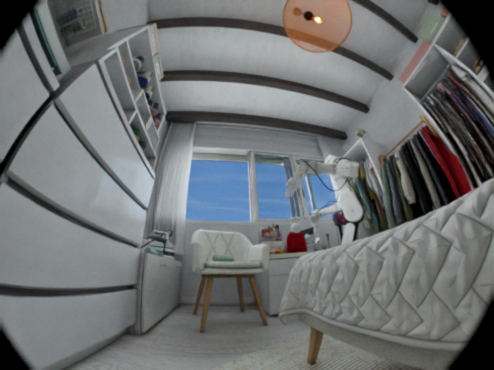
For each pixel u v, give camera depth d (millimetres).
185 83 1971
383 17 810
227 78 1818
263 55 1649
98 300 400
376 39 1159
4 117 101
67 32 298
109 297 470
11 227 138
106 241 514
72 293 321
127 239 687
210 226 1969
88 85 335
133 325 620
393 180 1185
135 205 777
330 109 2327
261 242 1708
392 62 1353
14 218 149
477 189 73
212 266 989
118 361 318
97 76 361
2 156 114
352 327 220
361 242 279
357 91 1939
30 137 182
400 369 170
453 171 616
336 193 2334
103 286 449
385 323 156
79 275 339
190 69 1789
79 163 369
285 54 1616
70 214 344
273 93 2157
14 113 123
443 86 562
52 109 229
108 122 489
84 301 329
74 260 330
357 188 1860
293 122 2583
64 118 304
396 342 119
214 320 1043
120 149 603
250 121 2476
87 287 363
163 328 764
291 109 2402
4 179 130
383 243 215
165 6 1018
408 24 780
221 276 1132
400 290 152
